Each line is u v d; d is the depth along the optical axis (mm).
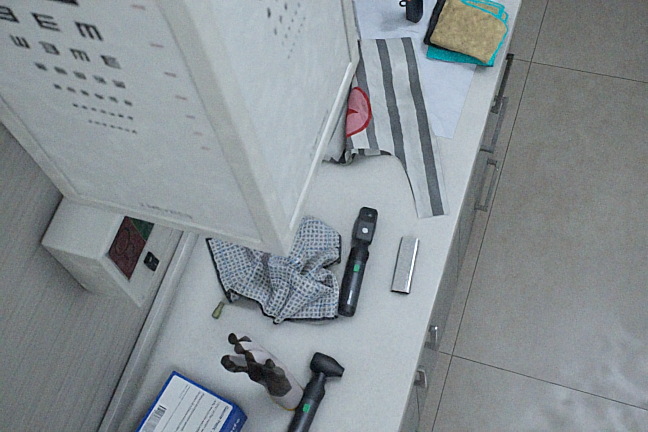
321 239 1497
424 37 1669
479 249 2281
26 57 708
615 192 2307
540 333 2163
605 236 2256
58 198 1100
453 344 2177
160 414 1325
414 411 1821
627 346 2125
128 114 742
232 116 680
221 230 921
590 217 2284
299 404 1359
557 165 2363
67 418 1262
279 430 1368
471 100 1595
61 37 660
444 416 2101
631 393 2075
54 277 1135
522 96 2472
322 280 1459
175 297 1490
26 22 657
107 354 1335
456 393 2122
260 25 700
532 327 2172
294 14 774
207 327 1459
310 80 866
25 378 1127
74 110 770
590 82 2465
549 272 2231
